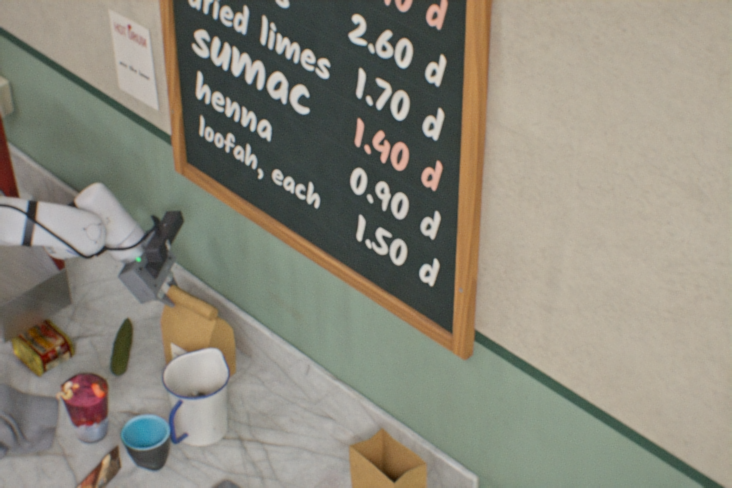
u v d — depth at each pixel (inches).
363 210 93.11
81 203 103.79
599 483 89.09
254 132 98.13
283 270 104.51
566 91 76.02
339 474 103.56
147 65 105.10
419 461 95.93
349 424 106.37
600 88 74.15
